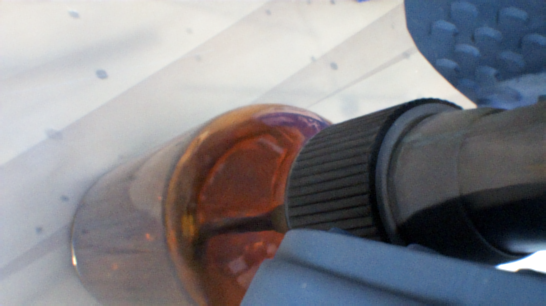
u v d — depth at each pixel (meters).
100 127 0.152
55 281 0.140
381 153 0.065
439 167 0.060
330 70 0.192
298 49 0.187
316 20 0.192
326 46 0.193
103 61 0.155
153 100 0.160
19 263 0.137
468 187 0.058
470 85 0.073
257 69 0.178
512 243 0.058
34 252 0.139
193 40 0.169
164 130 0.160
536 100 0.071
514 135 0.055
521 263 0.306
